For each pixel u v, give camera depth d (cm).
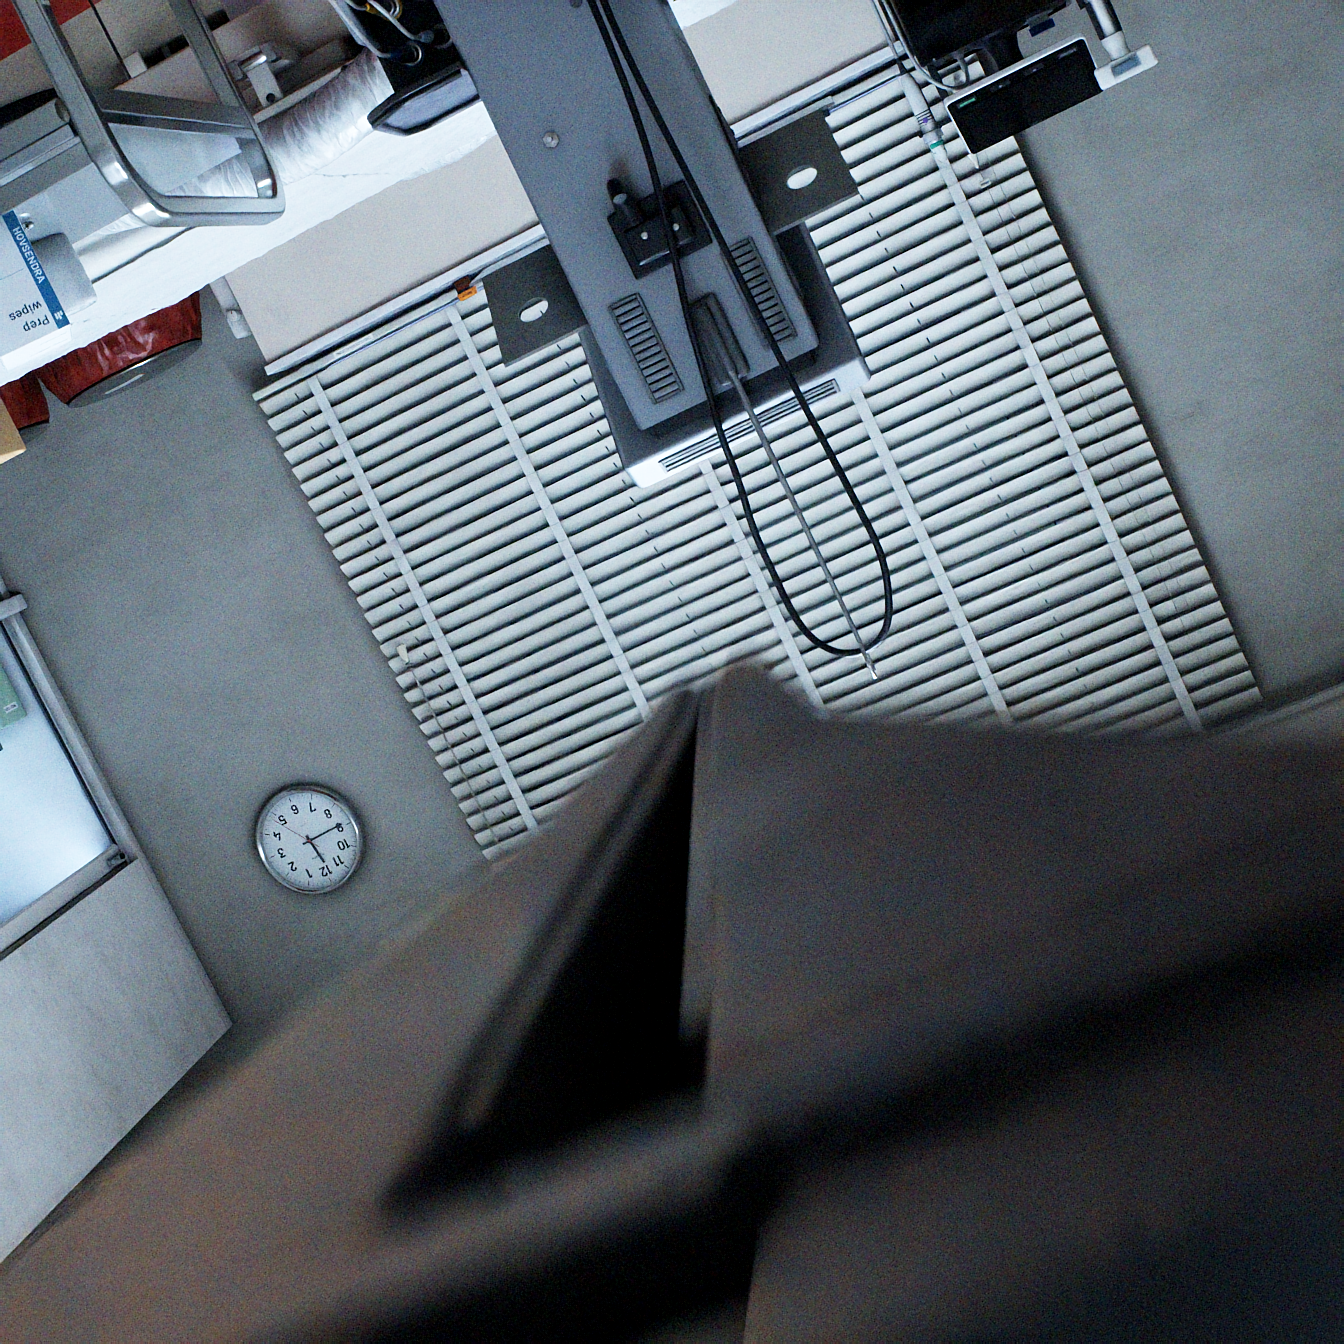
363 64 288.9
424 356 525.3
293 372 530.5
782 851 8.1
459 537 533.1
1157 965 5.2
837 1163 5.5
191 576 559.7
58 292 242.0
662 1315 5.4
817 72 476.0
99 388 511.0
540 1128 7.4
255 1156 7.4
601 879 9.3
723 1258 5.3
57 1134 497.3
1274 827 5.8
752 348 220.1
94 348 505.3
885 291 496.1
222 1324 5.9
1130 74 432.1
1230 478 496.9
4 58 460.7
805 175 493.7
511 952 8.5
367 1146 6.9
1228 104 477.2
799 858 7.8
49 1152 491.8
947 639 512.7
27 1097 492.6
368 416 530.7
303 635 556.9
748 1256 5.3
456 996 8.3
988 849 6.8
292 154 293.1
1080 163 487.3
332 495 537.5
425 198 502.2
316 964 579.0
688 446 224.0
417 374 525.6
